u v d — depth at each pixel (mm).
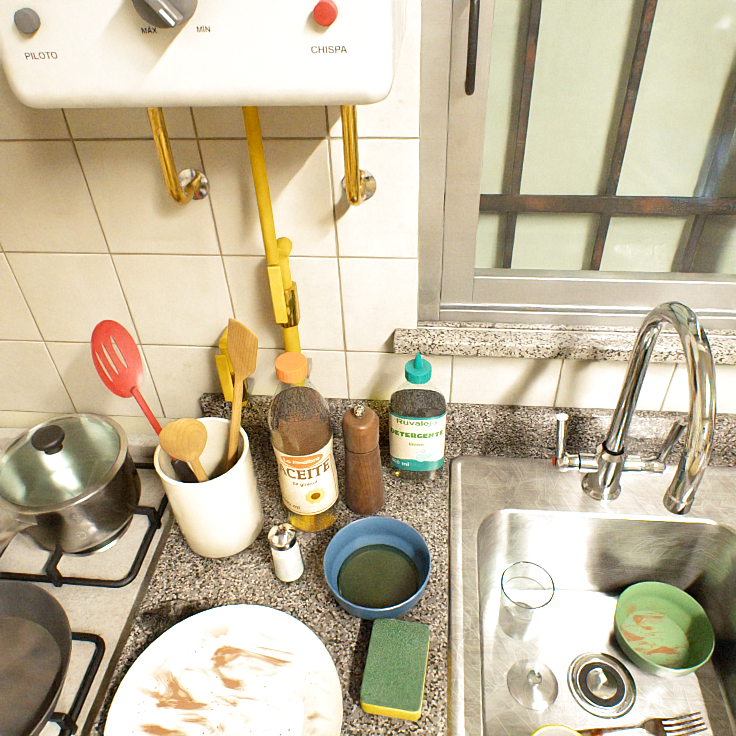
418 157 716
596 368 883
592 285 821
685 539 871
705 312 839
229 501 769
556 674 866
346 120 625
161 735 651
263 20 444
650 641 893
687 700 833
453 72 672
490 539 895
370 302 849
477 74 671
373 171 731
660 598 922
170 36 456
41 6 451
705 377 561
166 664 700
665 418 902
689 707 826
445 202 768
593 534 883
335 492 835
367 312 860
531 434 946
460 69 669
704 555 879
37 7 451
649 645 889
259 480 931
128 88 483
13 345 962
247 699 677
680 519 851
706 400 557
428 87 680
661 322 667
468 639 733
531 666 868
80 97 493
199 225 798
